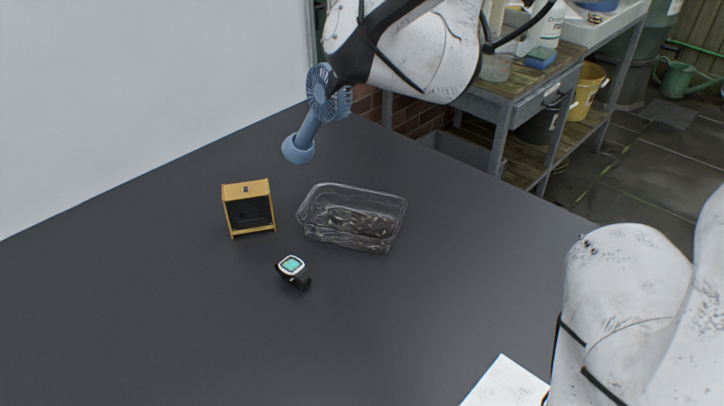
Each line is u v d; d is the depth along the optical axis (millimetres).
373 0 431
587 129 2298
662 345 280
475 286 851
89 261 902
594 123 2345
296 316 800
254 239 951
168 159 1168
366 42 447
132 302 823
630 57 2247
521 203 1038
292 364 728
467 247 930
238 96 1245
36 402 674
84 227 980
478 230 969
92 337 765
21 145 902
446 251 921
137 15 960
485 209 1022
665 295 326
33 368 718
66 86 918
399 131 2133
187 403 677
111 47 950
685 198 2293
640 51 2797
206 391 692
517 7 1999
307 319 795
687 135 2772
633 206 2245
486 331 774
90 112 975
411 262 899
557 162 2108
